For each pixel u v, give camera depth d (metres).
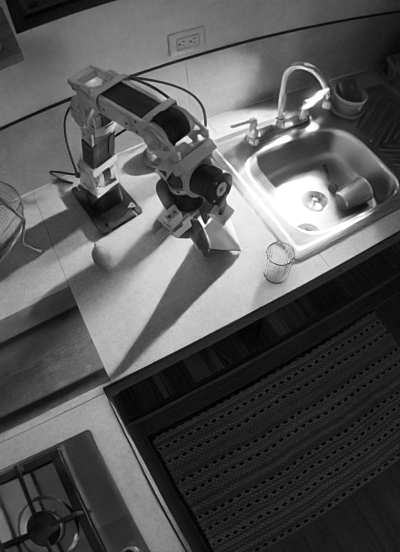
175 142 0.665
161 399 1.322
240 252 1.053
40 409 0.864
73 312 0.982
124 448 0.822
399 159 1.210
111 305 0.989
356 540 1.415
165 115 0.639
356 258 1.056
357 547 1.400
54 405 0.868
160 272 1.031
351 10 1.200
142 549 0.710
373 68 1.481
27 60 0.868
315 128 1.283
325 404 1.700
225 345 1.410
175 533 0.733
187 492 1.535
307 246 1.052
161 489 1.521
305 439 1.630
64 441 0.819
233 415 1.693
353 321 1.880
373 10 1.238
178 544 0.722
